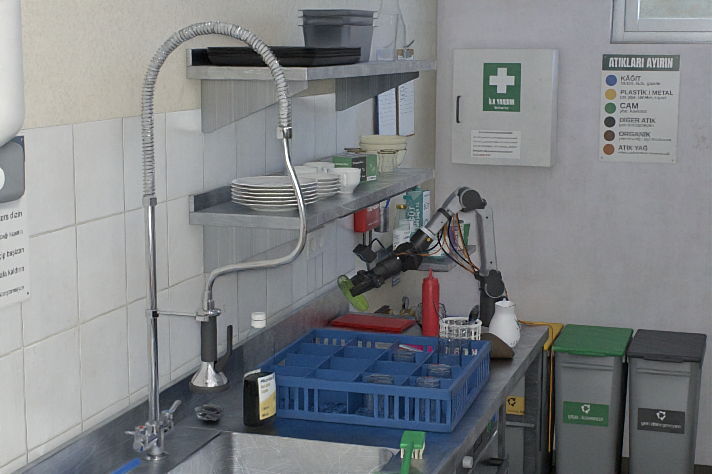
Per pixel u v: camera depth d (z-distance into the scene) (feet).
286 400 9.629
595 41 16.190
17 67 4.849
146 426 8.673
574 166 16.508
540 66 15.959
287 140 8.098
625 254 16.474
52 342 7.836
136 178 8.795
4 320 7.315
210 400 10.051
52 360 7.847
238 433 9.281
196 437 9.174
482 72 16.196
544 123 16.049
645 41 16.005
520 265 16.924
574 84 16.352
